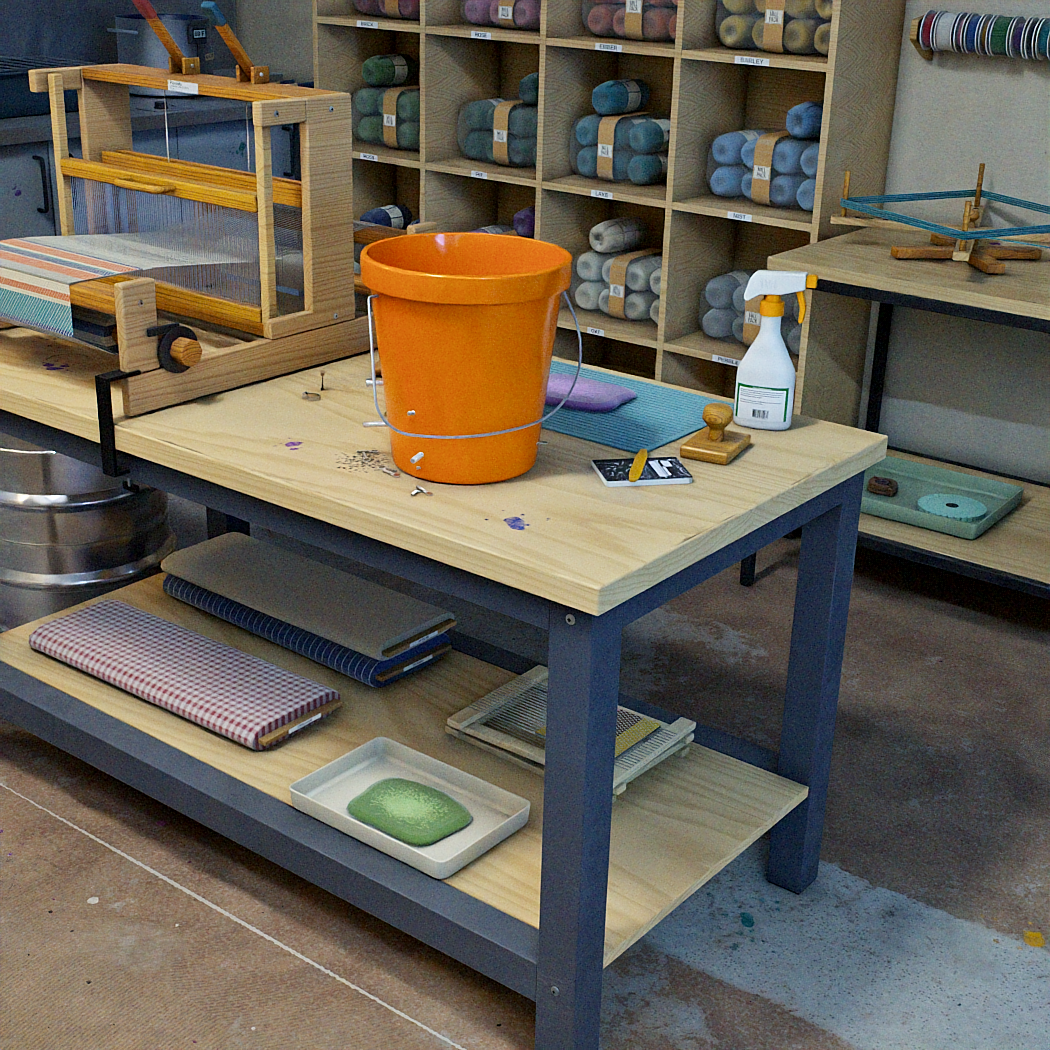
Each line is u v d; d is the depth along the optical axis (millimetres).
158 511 3111
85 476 2944
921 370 3744
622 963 2241
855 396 3836
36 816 2548
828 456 2078
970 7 3421
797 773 2340
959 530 3280
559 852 1837
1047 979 2238
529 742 2429
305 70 4703
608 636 1734
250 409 2189
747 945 2289
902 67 3556
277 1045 2058
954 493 3533
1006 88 3424
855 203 3256
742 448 2076
